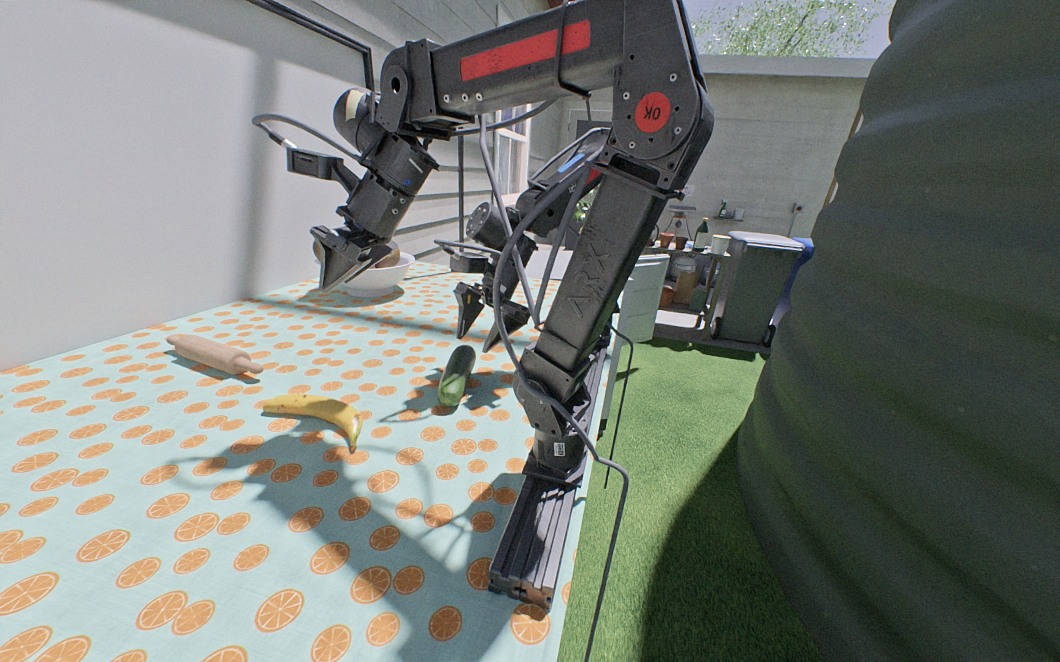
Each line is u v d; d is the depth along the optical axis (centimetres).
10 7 55.1
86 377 60.3
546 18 28.4
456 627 31.7
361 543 38.0
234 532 38.0
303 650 29.4
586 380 65.4
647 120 25.8
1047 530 70.0
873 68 133.5
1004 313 74.8
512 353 38.8
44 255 62.3
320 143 110.9
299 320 86.9
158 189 75.5
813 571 119.1
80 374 60.9
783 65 403.4
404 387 64.6
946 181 89.8
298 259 110.3
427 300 106.2
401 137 40.3
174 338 68.4
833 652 107.9
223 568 34.7
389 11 156.6
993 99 80.0
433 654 29.8
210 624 30.6
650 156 26.4
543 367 38.6
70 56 61.4
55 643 28.7
